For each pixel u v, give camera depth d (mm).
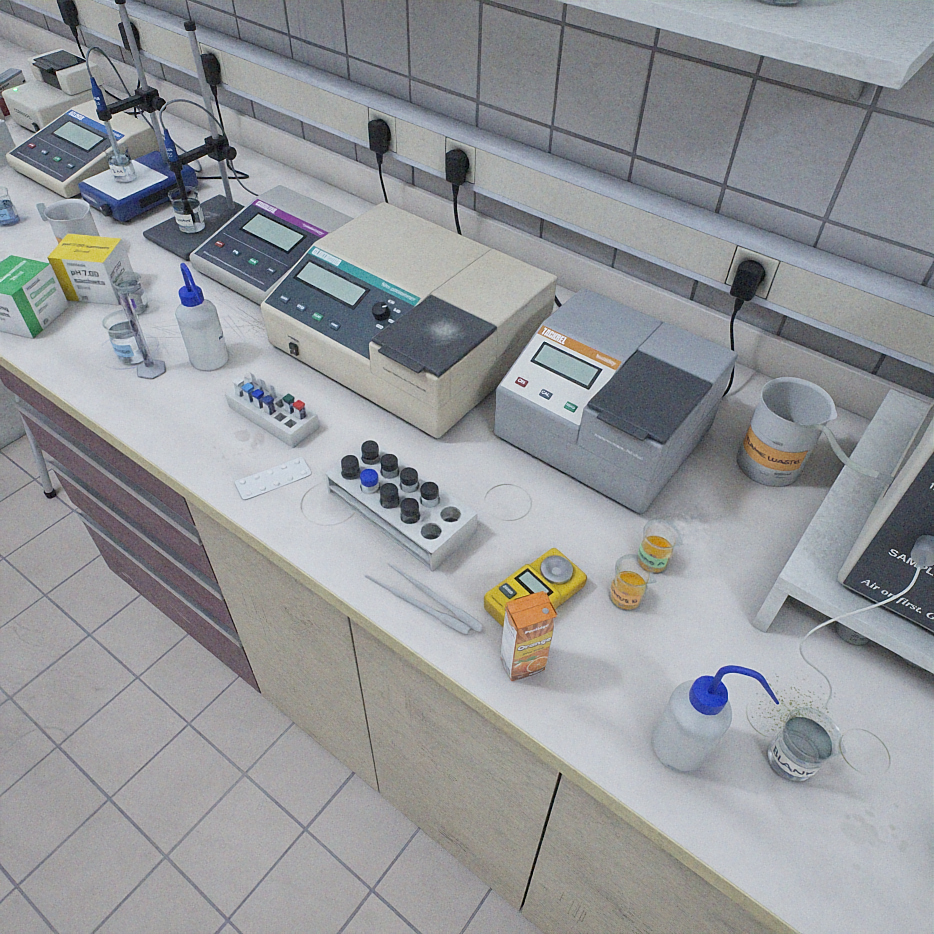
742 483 1094
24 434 2365
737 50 1010
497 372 1179
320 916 1516
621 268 1321
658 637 925
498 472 1098
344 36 1398
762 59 999
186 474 1081
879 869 761
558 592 928
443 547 968
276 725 1769
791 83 994
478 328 1101
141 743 1736
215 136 1421
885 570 790
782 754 795
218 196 1560
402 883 1557
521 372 1065
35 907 1520
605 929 1179
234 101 1692
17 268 1254
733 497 1076
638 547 1014
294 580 1114
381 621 931
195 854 1585
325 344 1158
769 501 1073
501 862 1316
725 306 1241
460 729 1055
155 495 1292
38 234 1478
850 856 768
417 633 921
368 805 1656
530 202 1300
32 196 1569
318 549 1000
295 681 1455
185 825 1622
